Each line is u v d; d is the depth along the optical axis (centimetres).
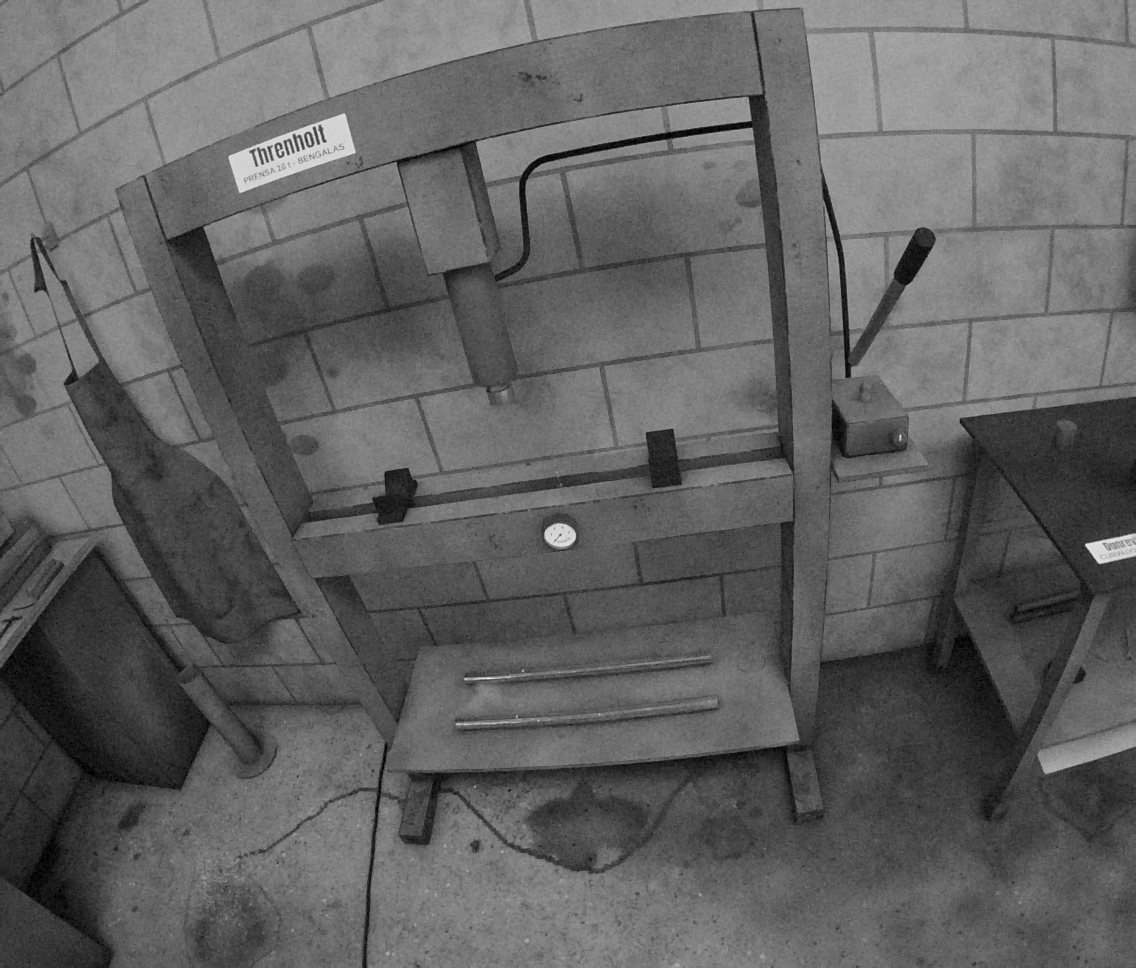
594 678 157.0
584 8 96.3
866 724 162.9
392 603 176.2
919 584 165.9
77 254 120.9
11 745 159.8
